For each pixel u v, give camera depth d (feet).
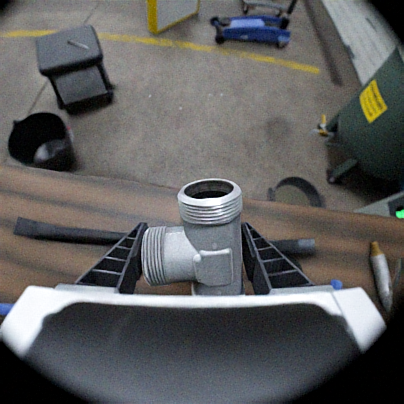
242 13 7.022
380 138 3.224
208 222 0.356
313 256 0.988
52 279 0.852
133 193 1.042
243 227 0.450
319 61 6.296
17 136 3.673
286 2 7.822
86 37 3.851
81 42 3.779
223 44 6.126
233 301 0.208
